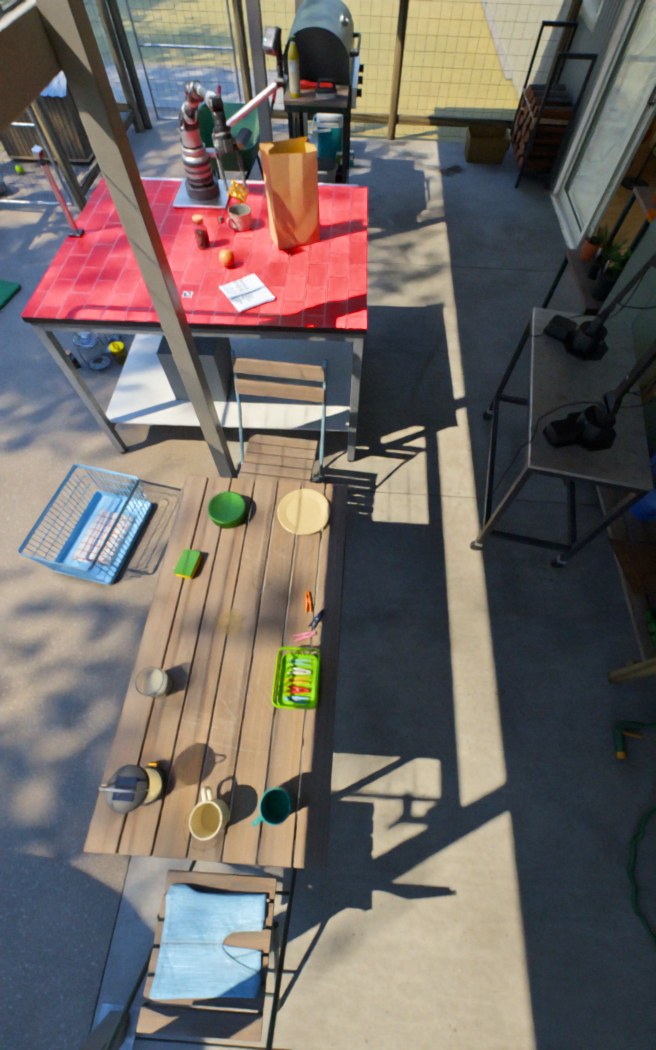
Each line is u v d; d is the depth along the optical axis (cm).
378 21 640.7
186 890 123.2
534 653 204.9
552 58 427.0
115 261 194.8
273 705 123.9
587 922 159.0
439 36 613.7
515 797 177.2
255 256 198.1
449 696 195.3
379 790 177.7
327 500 154.9
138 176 118.6
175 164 423.8
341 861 166.5
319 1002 148.1
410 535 233.7
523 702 194.5
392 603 215.5
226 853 107.6
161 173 415.1
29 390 280.0
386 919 158.6
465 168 427.9
